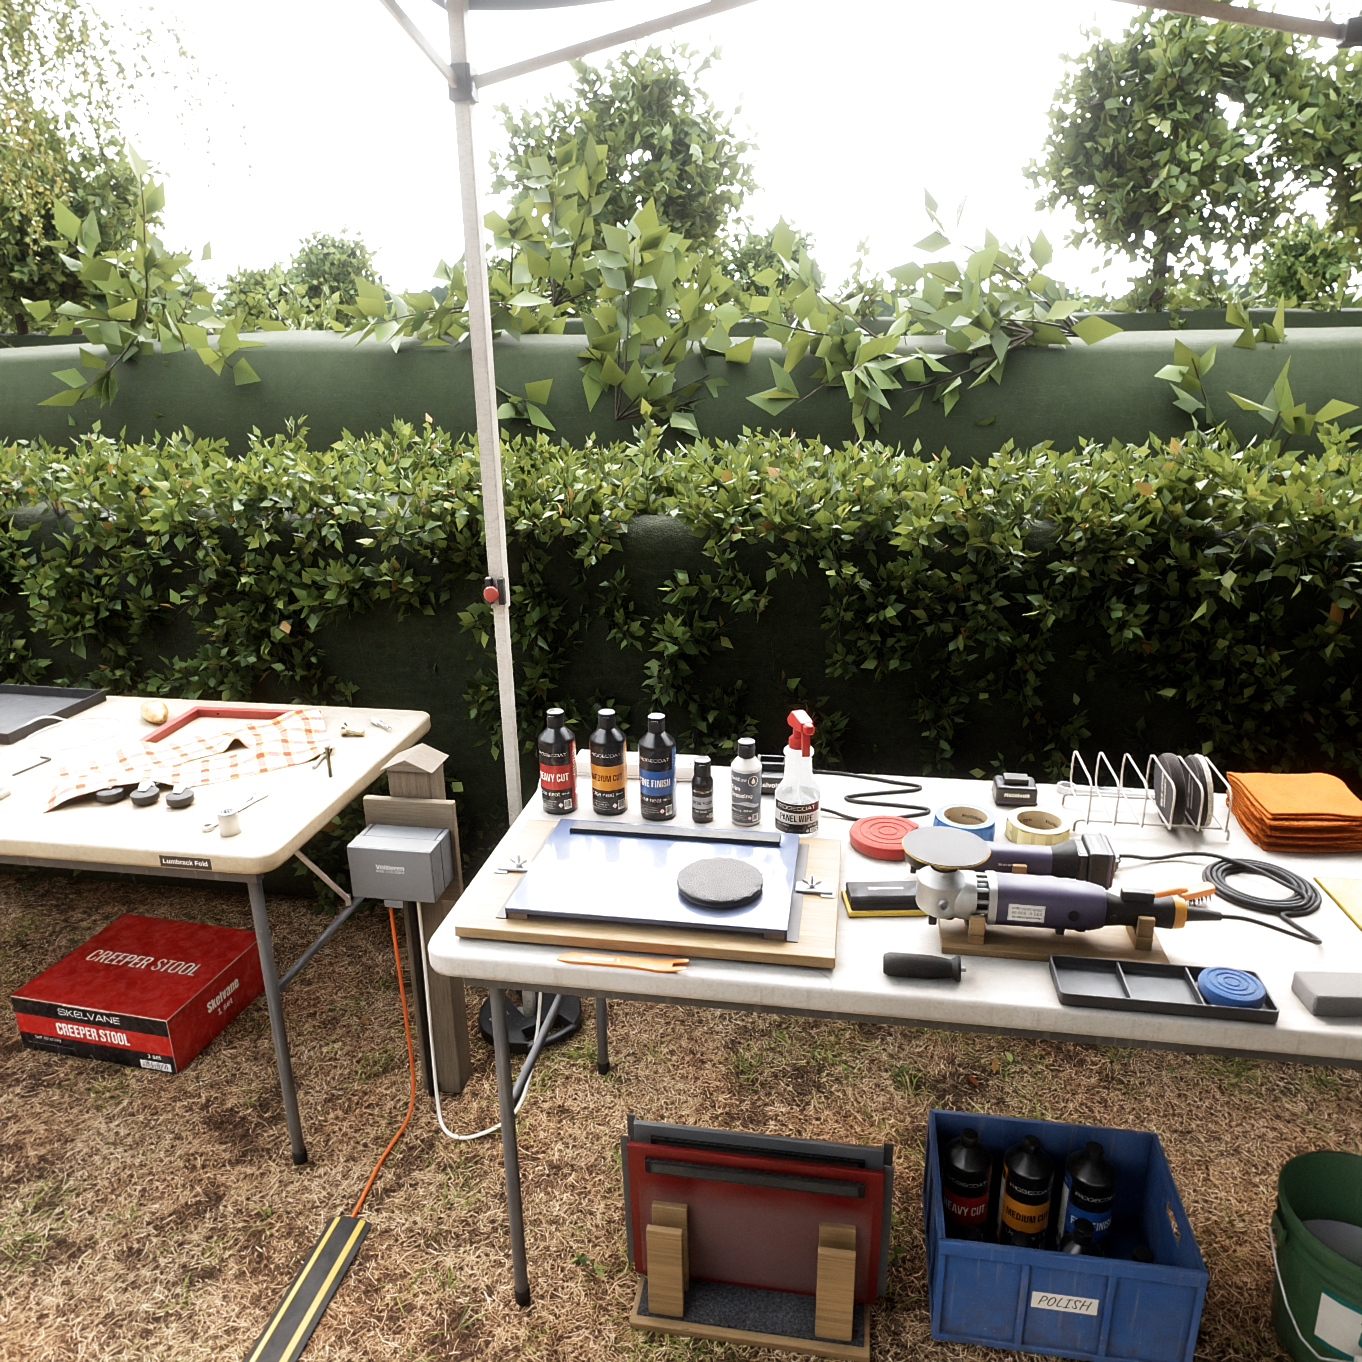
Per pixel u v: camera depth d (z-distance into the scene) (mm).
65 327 7289
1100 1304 1620
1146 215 39744
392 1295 1800
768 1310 1739
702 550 2494
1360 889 1621
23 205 13190
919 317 6976
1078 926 1460
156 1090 2304
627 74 42776
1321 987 1339
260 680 2738
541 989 1521
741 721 2584
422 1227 1939
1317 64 38595
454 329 7373
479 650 2673
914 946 1494
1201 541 2311
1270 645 2337
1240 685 2377
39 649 2901
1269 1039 1312
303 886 3011
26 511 2833
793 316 45522
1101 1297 1615
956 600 2425
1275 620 2240
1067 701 2456
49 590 2707
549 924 1519
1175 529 2266
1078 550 2281
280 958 2791
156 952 2558
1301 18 1629
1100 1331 1632
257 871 1794
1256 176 41159
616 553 2529
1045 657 2320
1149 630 2320
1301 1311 1621
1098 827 1843
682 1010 2549
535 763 2750
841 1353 1669
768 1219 1711
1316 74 38540
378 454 3173
